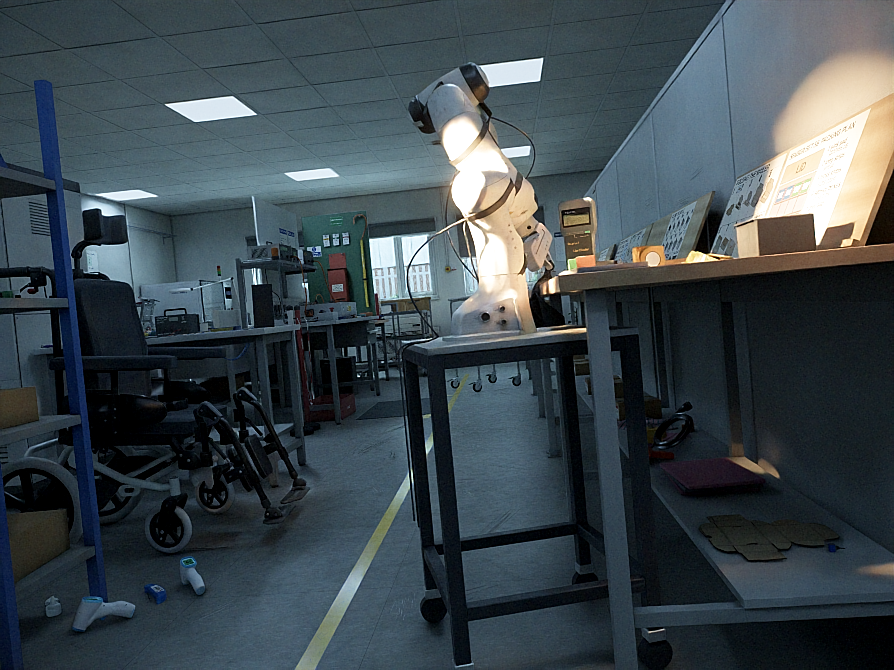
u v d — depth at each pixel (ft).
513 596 4.885
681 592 6.278
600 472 4.545
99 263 29.170
